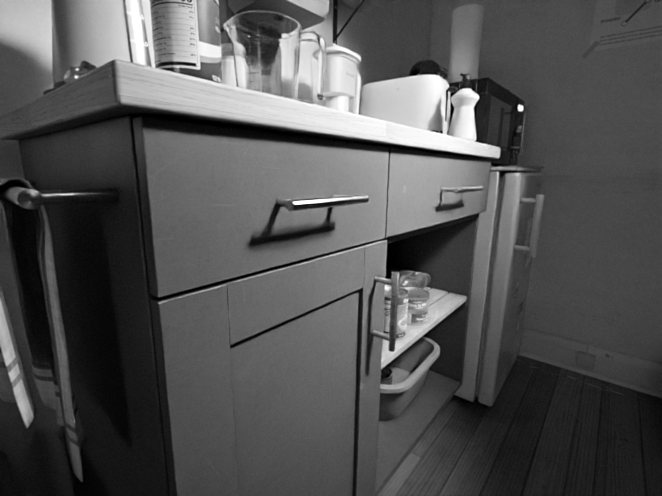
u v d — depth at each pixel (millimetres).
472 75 1104
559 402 1265
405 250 1213
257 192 369
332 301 515
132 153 288
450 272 1121
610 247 1354
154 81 260
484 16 1511
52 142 431
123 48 440
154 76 260
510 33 1459
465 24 1075
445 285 1138
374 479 697
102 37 429
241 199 355
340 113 432
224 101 307
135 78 250
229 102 311
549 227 1475
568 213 1424
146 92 257
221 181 334
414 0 1518
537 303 1548
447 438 1087
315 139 427
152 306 313
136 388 369
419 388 1082
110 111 270
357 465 633
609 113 1296
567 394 1312
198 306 334
